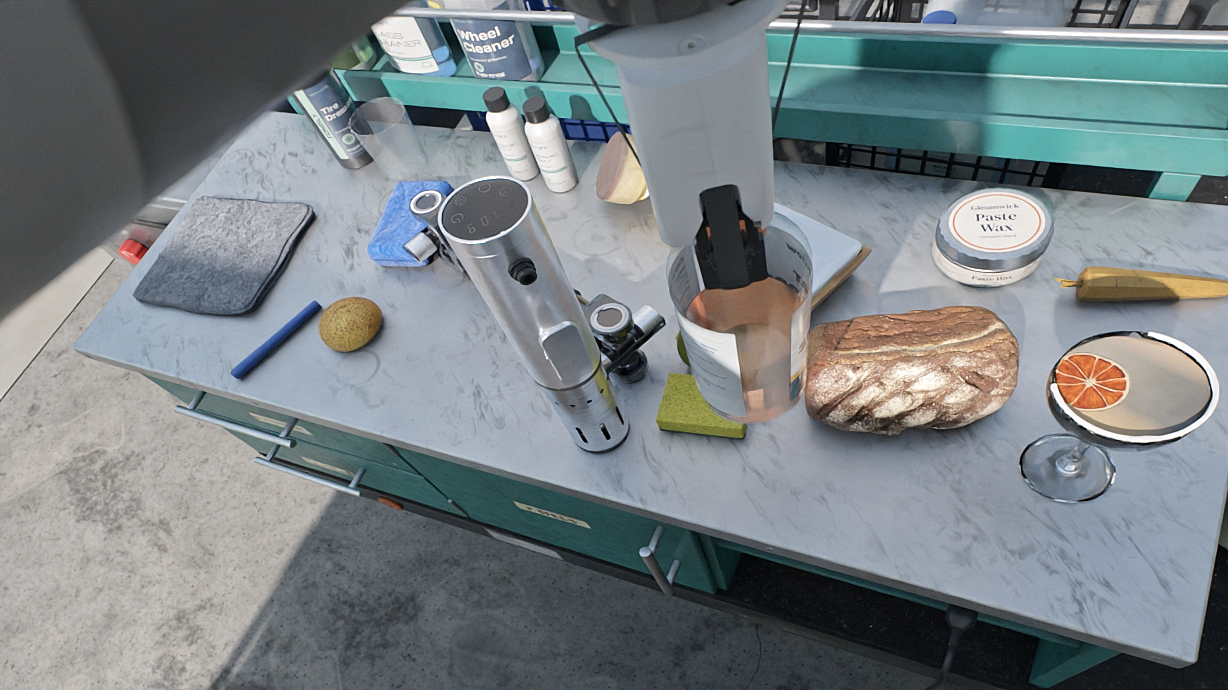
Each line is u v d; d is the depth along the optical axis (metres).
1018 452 0.671
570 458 0.772
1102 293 0.697
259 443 1.274
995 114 0.796
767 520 0.697
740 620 1.548
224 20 0.085
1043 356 0.705
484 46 0.922
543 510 0.967
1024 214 0.724
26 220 0.081
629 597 1.623
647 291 0.843
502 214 0.484
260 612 1.814
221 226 1.040
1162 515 0.622
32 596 1.994
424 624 1.704
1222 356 0.667
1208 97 0.746
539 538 1.141
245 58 0.092
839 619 1.008
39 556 2.049
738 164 0.292
